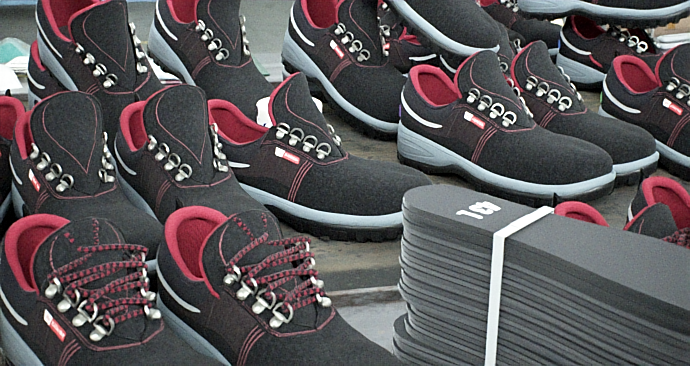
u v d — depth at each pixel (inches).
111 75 45.85
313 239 40.85
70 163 37.09
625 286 23.65
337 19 54.90
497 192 45.06
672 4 58.86
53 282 26.54
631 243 26.08
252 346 27.27
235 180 39.21
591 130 46.99
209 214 31.51
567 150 43.56
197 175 38.22
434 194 29.36
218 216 31.54
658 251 25.61
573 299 25.08
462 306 28.00
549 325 26.08
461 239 27.48
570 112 48.28
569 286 25.15
